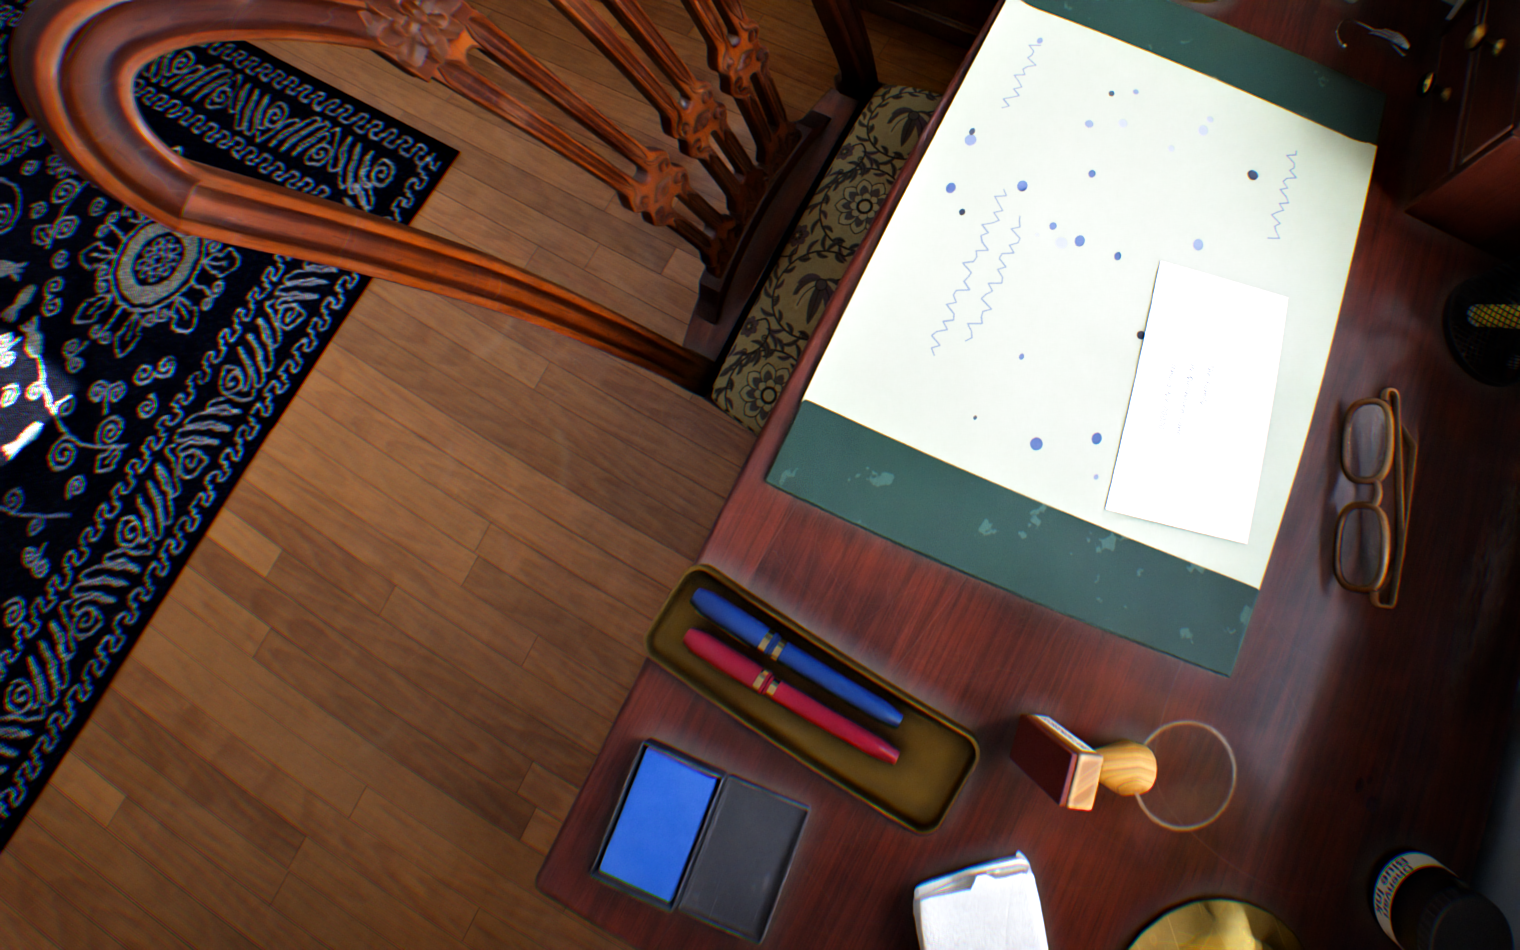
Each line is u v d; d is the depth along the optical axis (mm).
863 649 397
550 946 901
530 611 1053
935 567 414
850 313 455
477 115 1326
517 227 1256
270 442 1104
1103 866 364
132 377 1116
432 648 1022
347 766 956
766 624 396
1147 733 389
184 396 1112
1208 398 448
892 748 370
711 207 699
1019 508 423
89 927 852
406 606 1039
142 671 971
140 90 1304
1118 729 389
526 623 1046
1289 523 431
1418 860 350
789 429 431
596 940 909
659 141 1325
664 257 1253
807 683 387
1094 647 403
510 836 945
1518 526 435
